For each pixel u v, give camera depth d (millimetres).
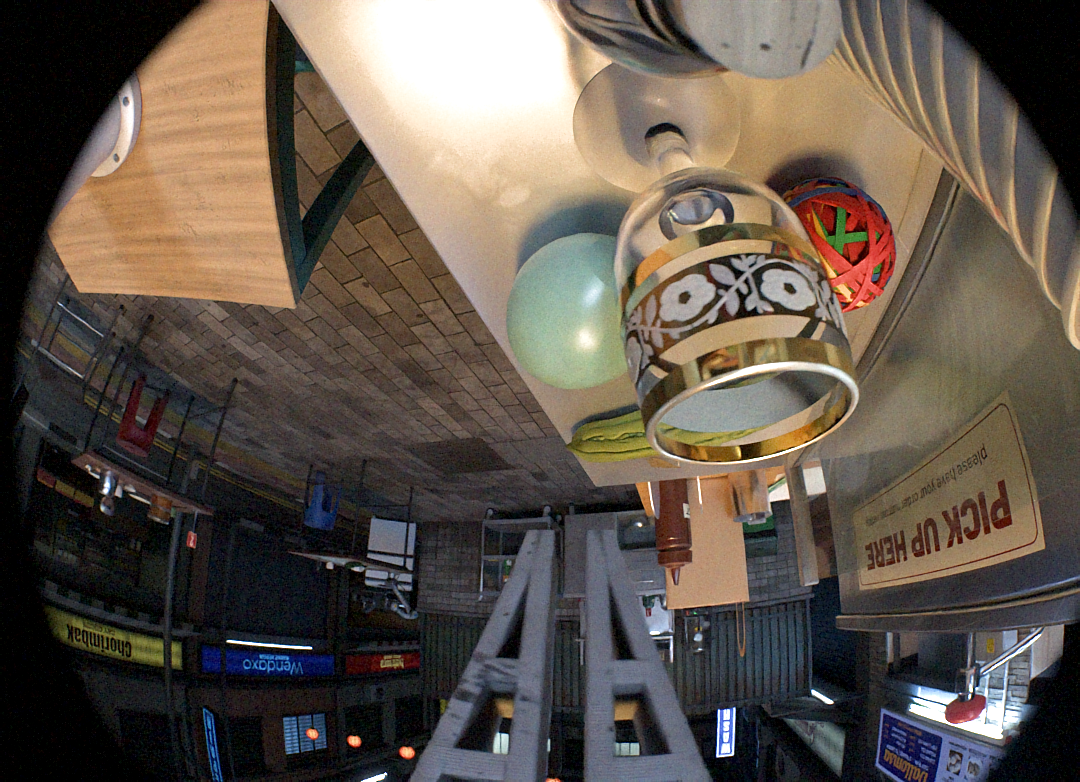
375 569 3118
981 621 103
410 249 1167
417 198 141
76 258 170
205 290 274
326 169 856
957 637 2209
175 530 2308
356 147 395
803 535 364
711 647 3186
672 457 78
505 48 88
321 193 347
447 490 3520
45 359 654
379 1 65
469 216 151
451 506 4035
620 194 143
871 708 2497
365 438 2501
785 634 3358
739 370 51
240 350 1563
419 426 2336
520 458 2788
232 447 2713
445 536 4650
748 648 3396
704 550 694
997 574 101
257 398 1990
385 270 1239
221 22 79
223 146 159
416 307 1421
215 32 83
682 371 57
